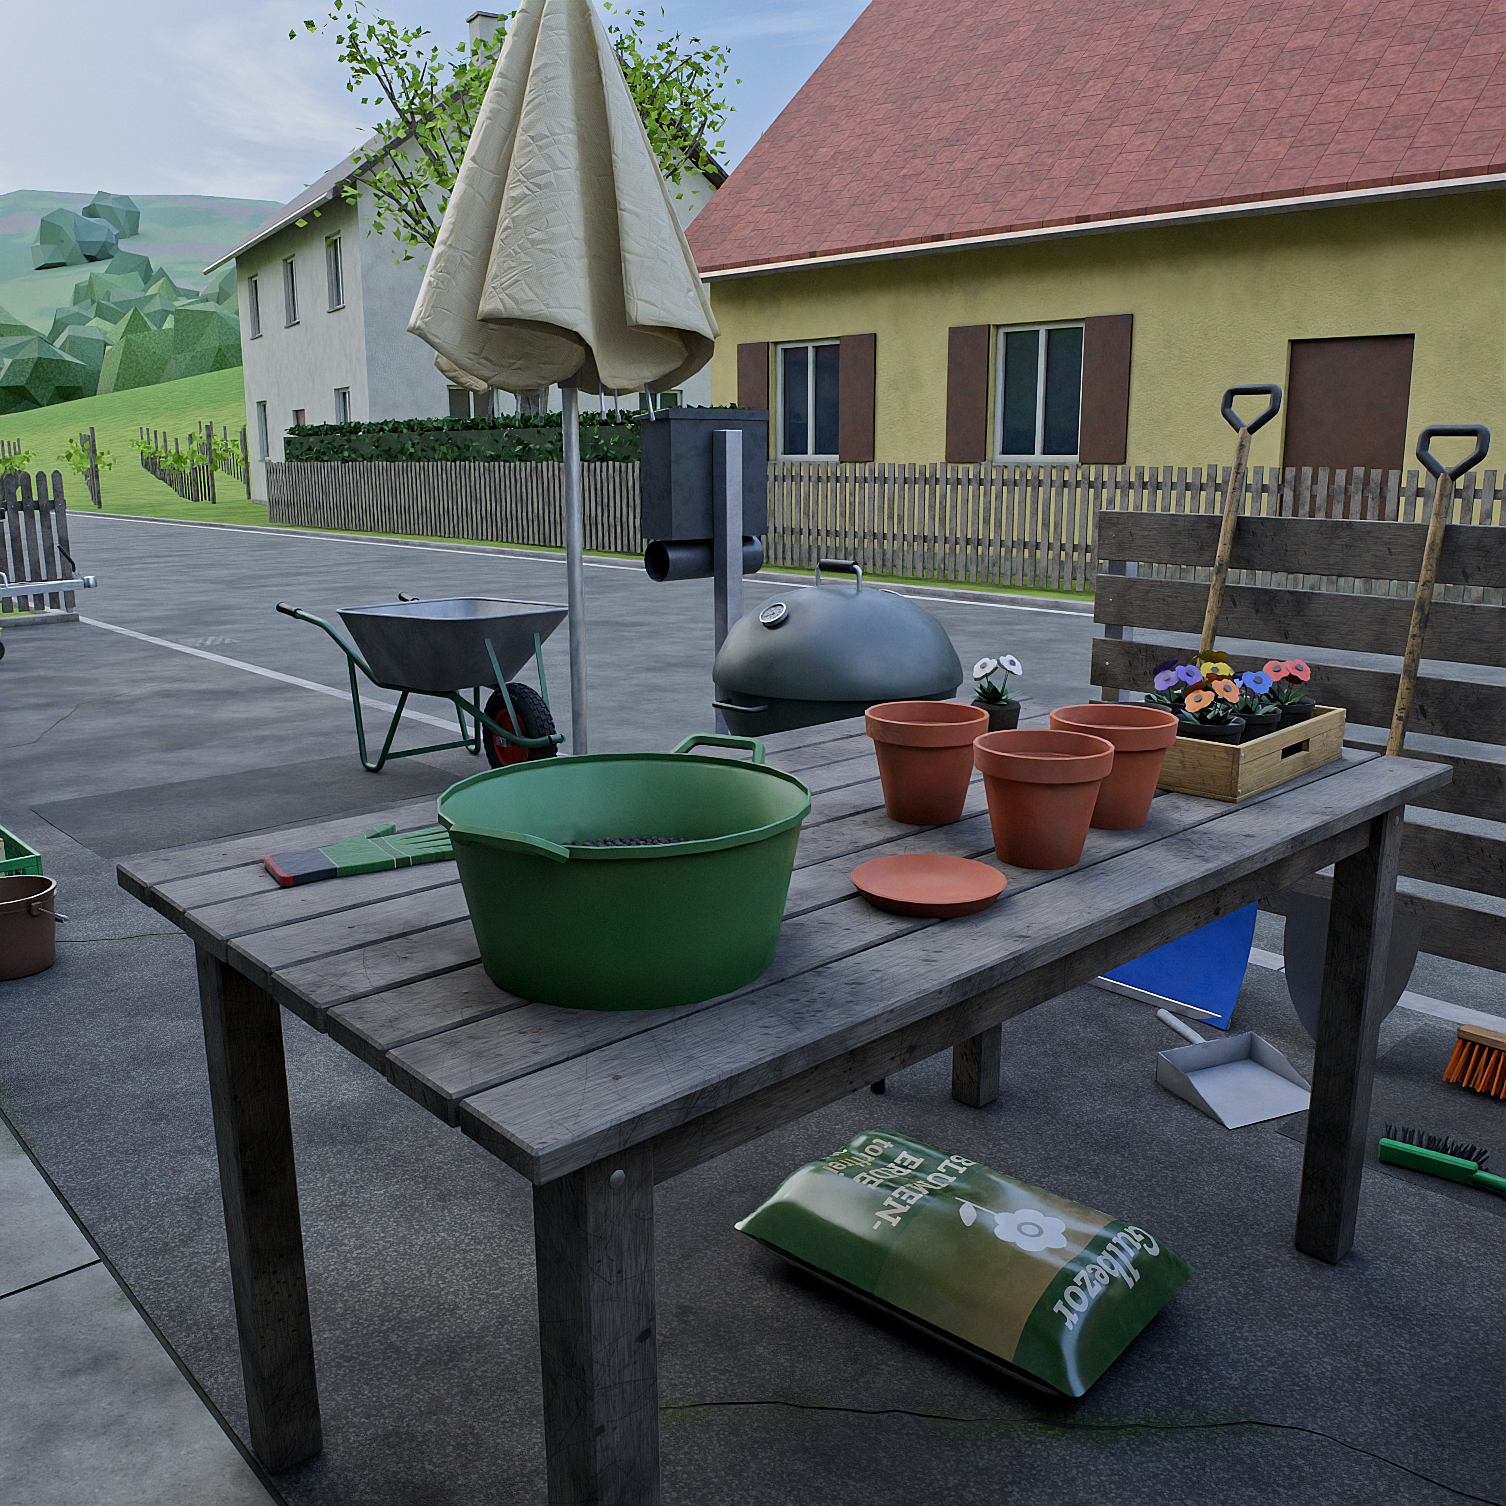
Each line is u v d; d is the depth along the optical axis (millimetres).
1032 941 1151
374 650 4717
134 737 5529
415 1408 1623
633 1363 945
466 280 2775
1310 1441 1553
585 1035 968
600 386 2870
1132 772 1458
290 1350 1494
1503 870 2522
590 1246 898
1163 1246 1786
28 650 8055
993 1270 1705
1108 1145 2242
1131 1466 1521
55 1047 2620
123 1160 2197
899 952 1128
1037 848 1338
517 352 2848
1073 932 1184
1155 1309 1712
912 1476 1511
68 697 6462
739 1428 1589
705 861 978
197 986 2928
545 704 4455
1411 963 2442
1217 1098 2391
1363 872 1780
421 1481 1505
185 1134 2285
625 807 1240
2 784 4746
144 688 6697
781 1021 992
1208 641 2819
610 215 2876
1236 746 1586
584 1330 911
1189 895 1322
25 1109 2368
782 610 2423
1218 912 1497
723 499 3688
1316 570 2710
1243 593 2836
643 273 2755
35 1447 1545
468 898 1059
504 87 2783
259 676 7043
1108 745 1357
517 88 2792
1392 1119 2314
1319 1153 1887
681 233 2995
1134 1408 1617
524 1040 960
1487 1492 1465
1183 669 1787
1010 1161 2195
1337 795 1632
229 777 4833
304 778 4815
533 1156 808
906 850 1416
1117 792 1468
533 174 2698
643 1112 861
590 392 3210
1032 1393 1646
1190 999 2762
